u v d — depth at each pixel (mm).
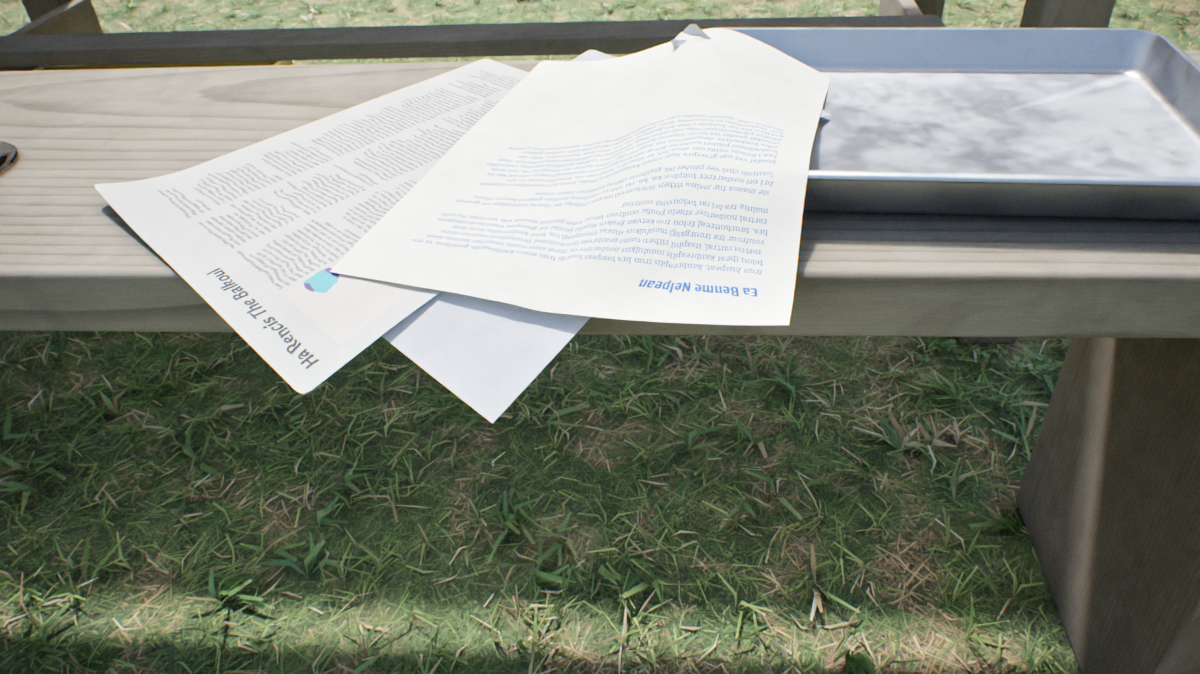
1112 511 660
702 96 481
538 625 768
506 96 573
